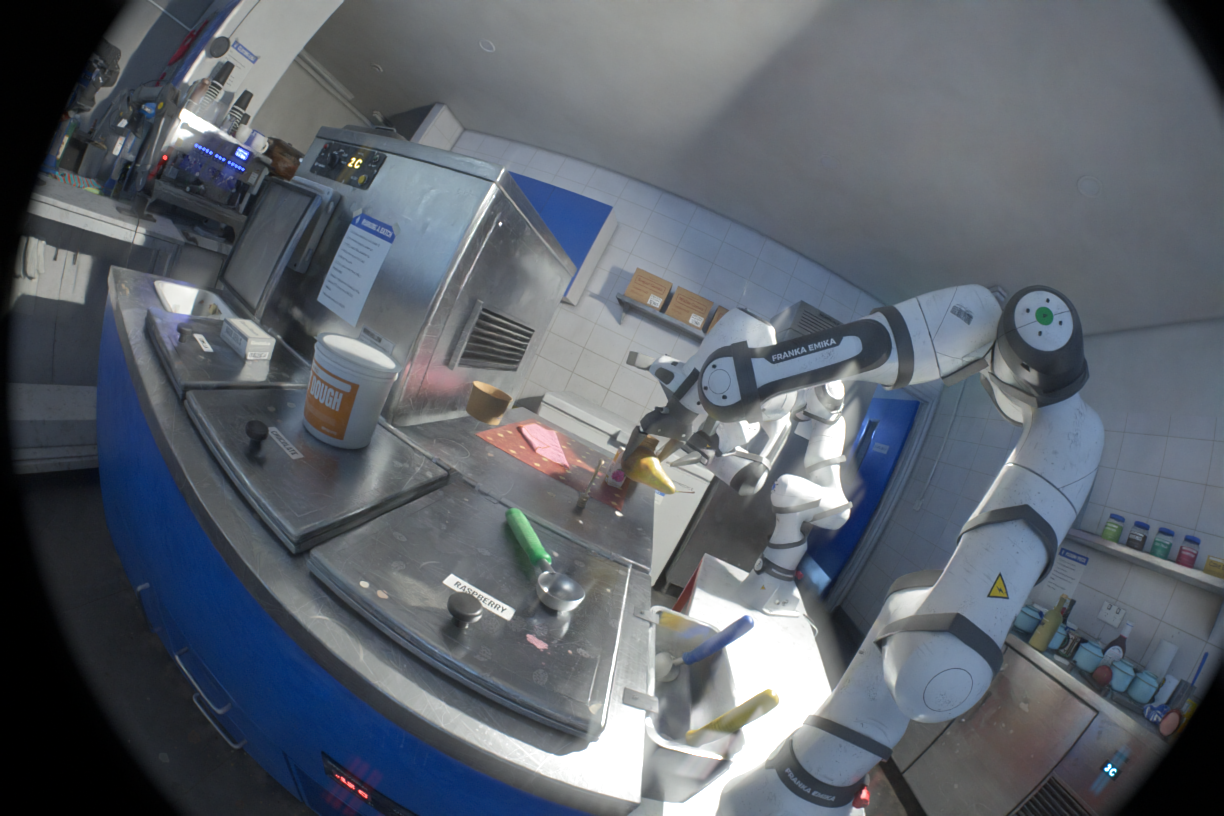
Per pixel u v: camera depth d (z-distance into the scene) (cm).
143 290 29.1
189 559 19.2
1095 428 19.5
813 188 194.3
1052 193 84.5
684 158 228.4
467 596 27.5
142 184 33.0
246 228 58.5
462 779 17.8
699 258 284.7
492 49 165.2
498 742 18.5
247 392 34.5
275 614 17.7
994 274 157.0
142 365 20.5
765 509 210.9
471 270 74.4
